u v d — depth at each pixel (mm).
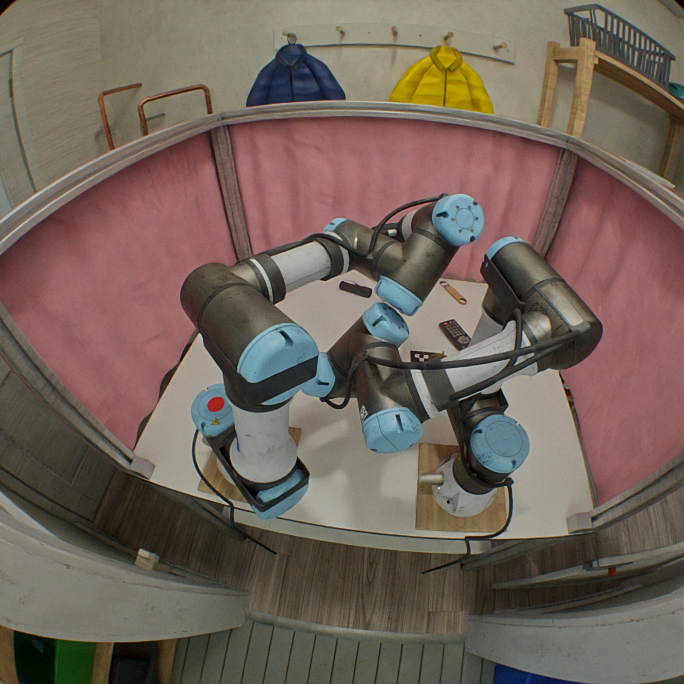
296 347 251
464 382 300
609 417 527
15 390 791
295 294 998
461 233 335
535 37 622
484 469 409
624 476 452
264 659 853
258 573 1107
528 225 854
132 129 1052
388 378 333
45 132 669
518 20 589
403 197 873
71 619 246
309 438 657
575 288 710
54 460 977
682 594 199
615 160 427
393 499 564
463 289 1013
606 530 1102
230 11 681
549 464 588
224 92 953
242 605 957
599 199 578
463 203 325
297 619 980
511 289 319
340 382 427
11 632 181
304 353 263
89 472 1187
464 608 982
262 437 327
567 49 514
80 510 1090
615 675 196
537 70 724
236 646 880
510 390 729
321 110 682
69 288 423
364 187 881
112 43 691
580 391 669
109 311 545
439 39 722
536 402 701
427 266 355
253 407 287
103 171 397
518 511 527
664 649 133
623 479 452
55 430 998
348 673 823
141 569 553
